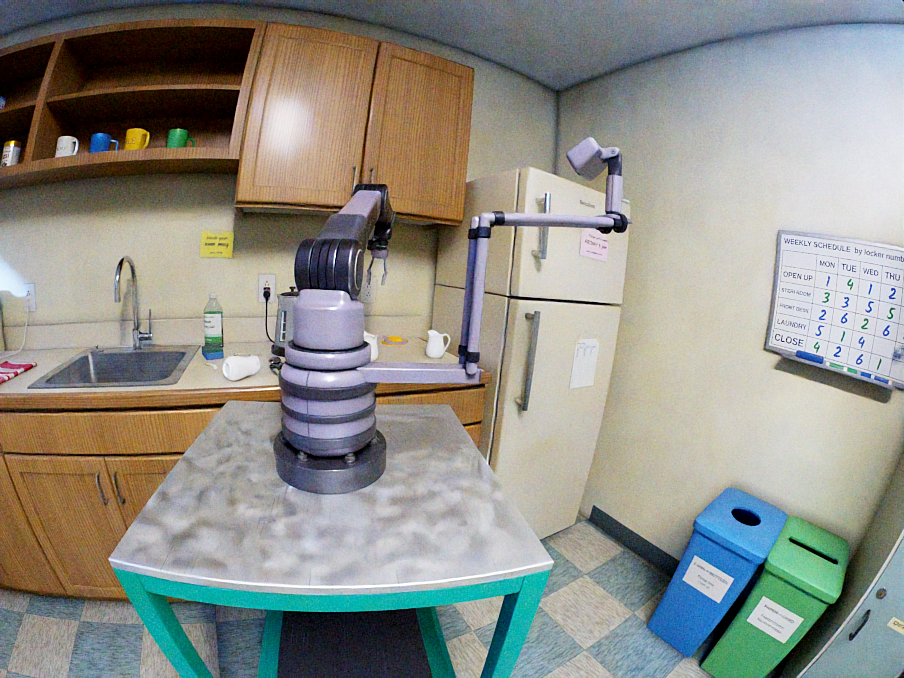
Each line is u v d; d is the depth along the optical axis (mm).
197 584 311
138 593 294
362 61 1037
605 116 1577
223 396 853
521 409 1303
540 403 1345
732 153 1040
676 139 1255
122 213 1015
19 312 822
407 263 1668
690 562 928
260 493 499
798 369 903
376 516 494
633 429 1582
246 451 613
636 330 1566
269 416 778
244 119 933
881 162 506
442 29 1326
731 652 701
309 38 925
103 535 719
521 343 1232
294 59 934
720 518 905
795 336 905
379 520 485
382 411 887
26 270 812
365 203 705
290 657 696
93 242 973
